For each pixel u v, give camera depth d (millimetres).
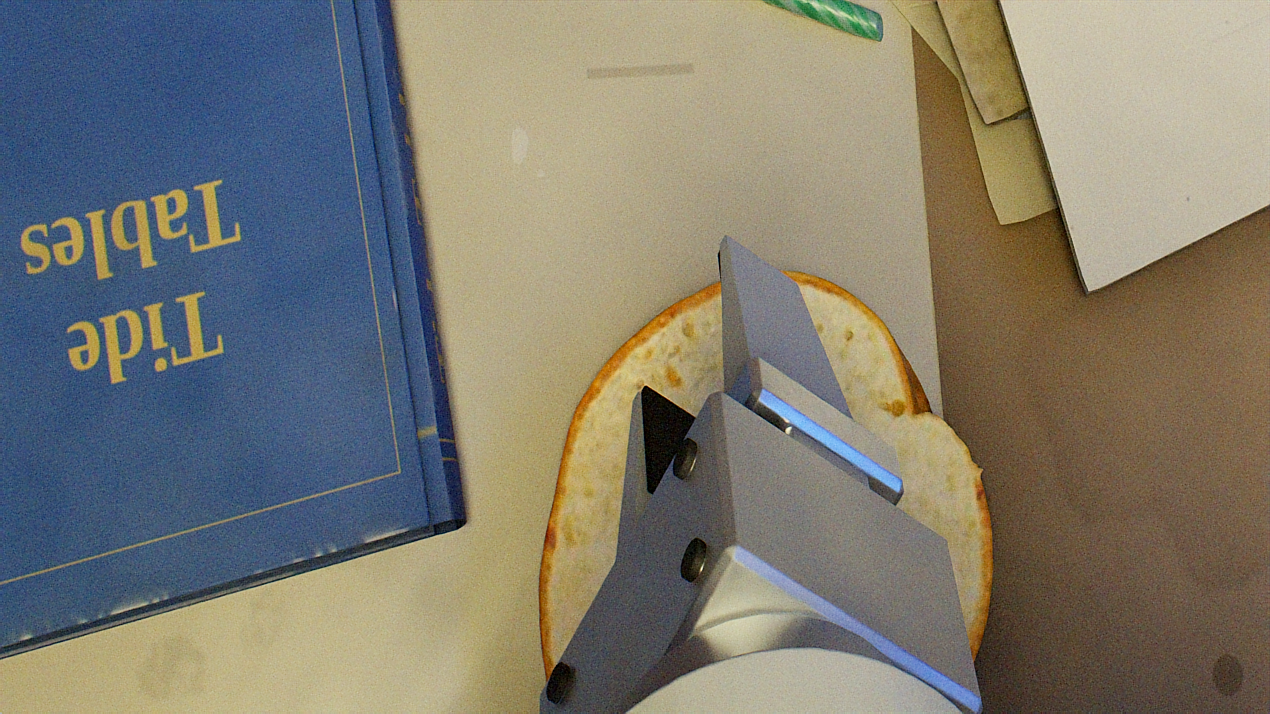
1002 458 680
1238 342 697
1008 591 674
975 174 694
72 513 621
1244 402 694
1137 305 694
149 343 632
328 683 644
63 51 642
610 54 686
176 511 625
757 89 690
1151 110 685
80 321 630
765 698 376
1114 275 677
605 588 453
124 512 623
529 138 678
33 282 630
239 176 643
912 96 696
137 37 646
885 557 444
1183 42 689
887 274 686
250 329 636
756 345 486
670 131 684
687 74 688
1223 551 685
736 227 682
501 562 656
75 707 633
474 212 672
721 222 682
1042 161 696
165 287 635
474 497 658
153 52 645
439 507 635
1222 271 700
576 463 641
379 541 650
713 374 652
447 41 680
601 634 446
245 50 649
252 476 629
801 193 687
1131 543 681
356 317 640
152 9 647
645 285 675
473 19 682
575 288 672
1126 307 694
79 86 641
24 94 638
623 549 453
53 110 639
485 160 675
